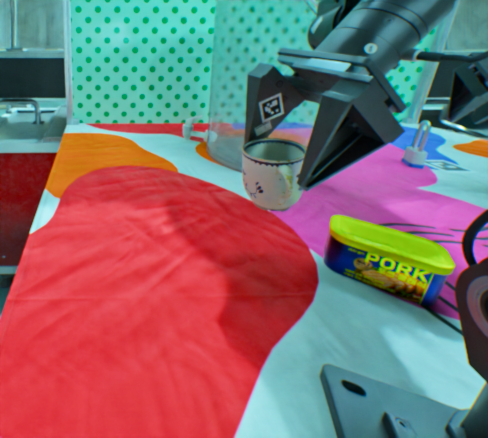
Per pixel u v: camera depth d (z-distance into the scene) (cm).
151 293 29.4
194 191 50.1
